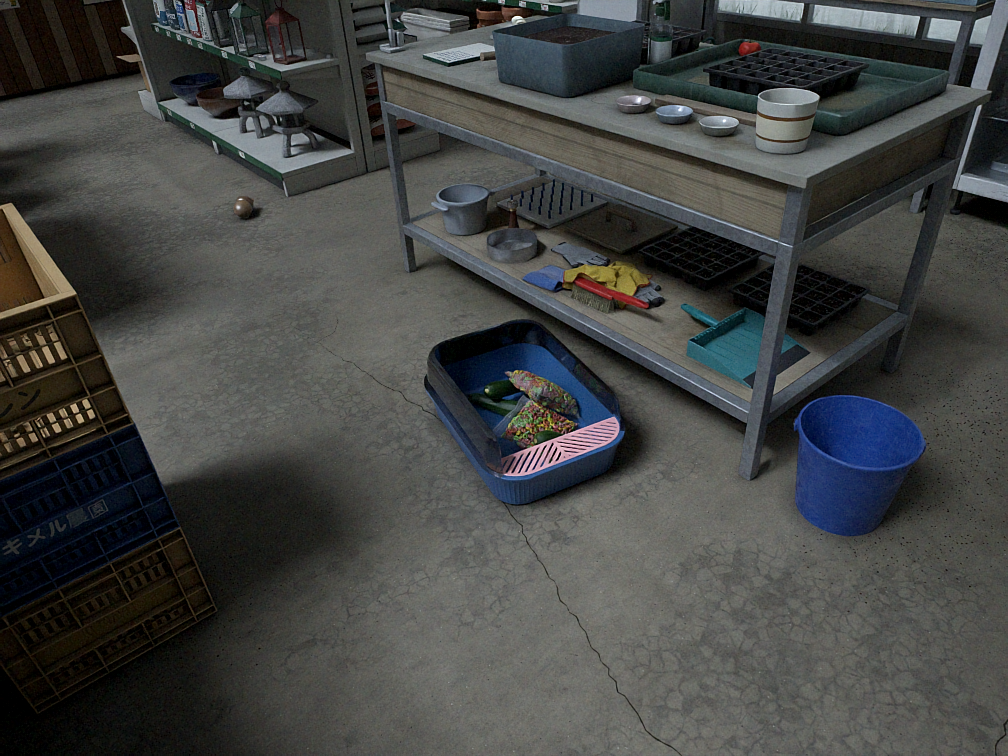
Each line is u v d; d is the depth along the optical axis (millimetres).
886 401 2110
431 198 3502
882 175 1702
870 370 2233
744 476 1888
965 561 1646
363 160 3782
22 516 1532
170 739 1409
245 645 1568
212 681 1503
